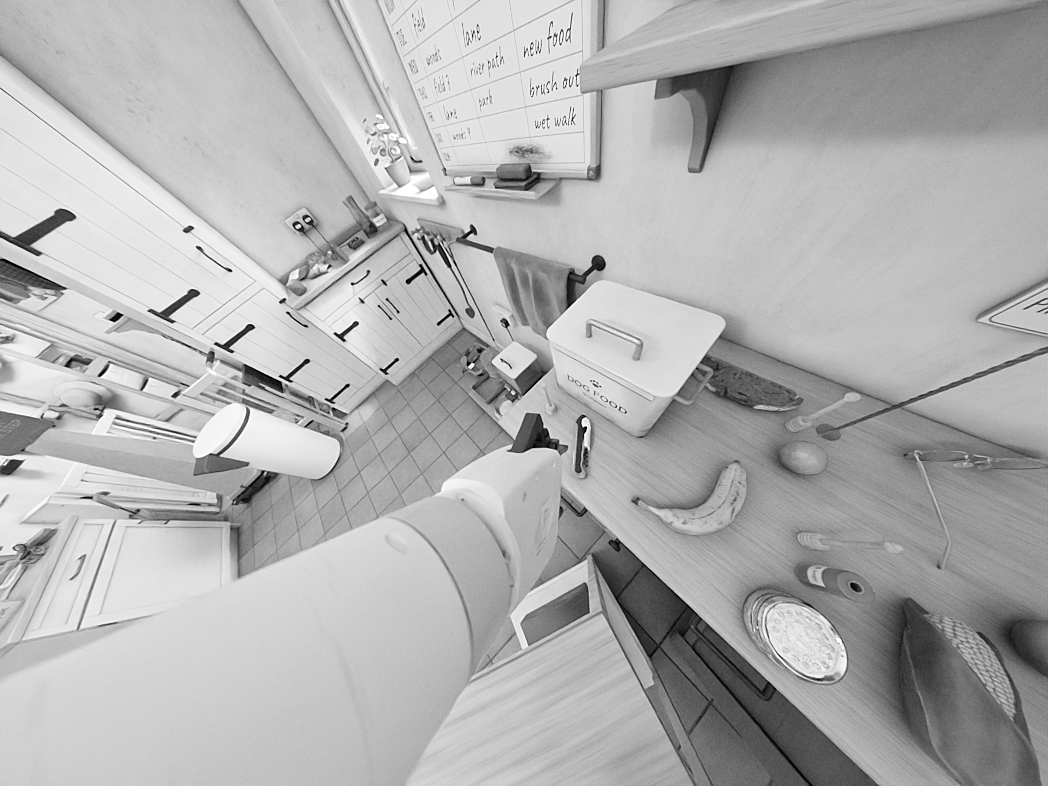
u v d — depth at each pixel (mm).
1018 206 185
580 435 445
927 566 253
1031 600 221
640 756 275
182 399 1384
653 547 341
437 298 1788
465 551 89
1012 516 250
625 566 994
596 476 414
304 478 1785
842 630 250
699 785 407
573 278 563
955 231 213
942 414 306
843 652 223
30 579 929
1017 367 237
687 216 371
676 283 466
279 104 1074
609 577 992
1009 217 190
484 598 84
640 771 269
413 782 317
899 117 196
